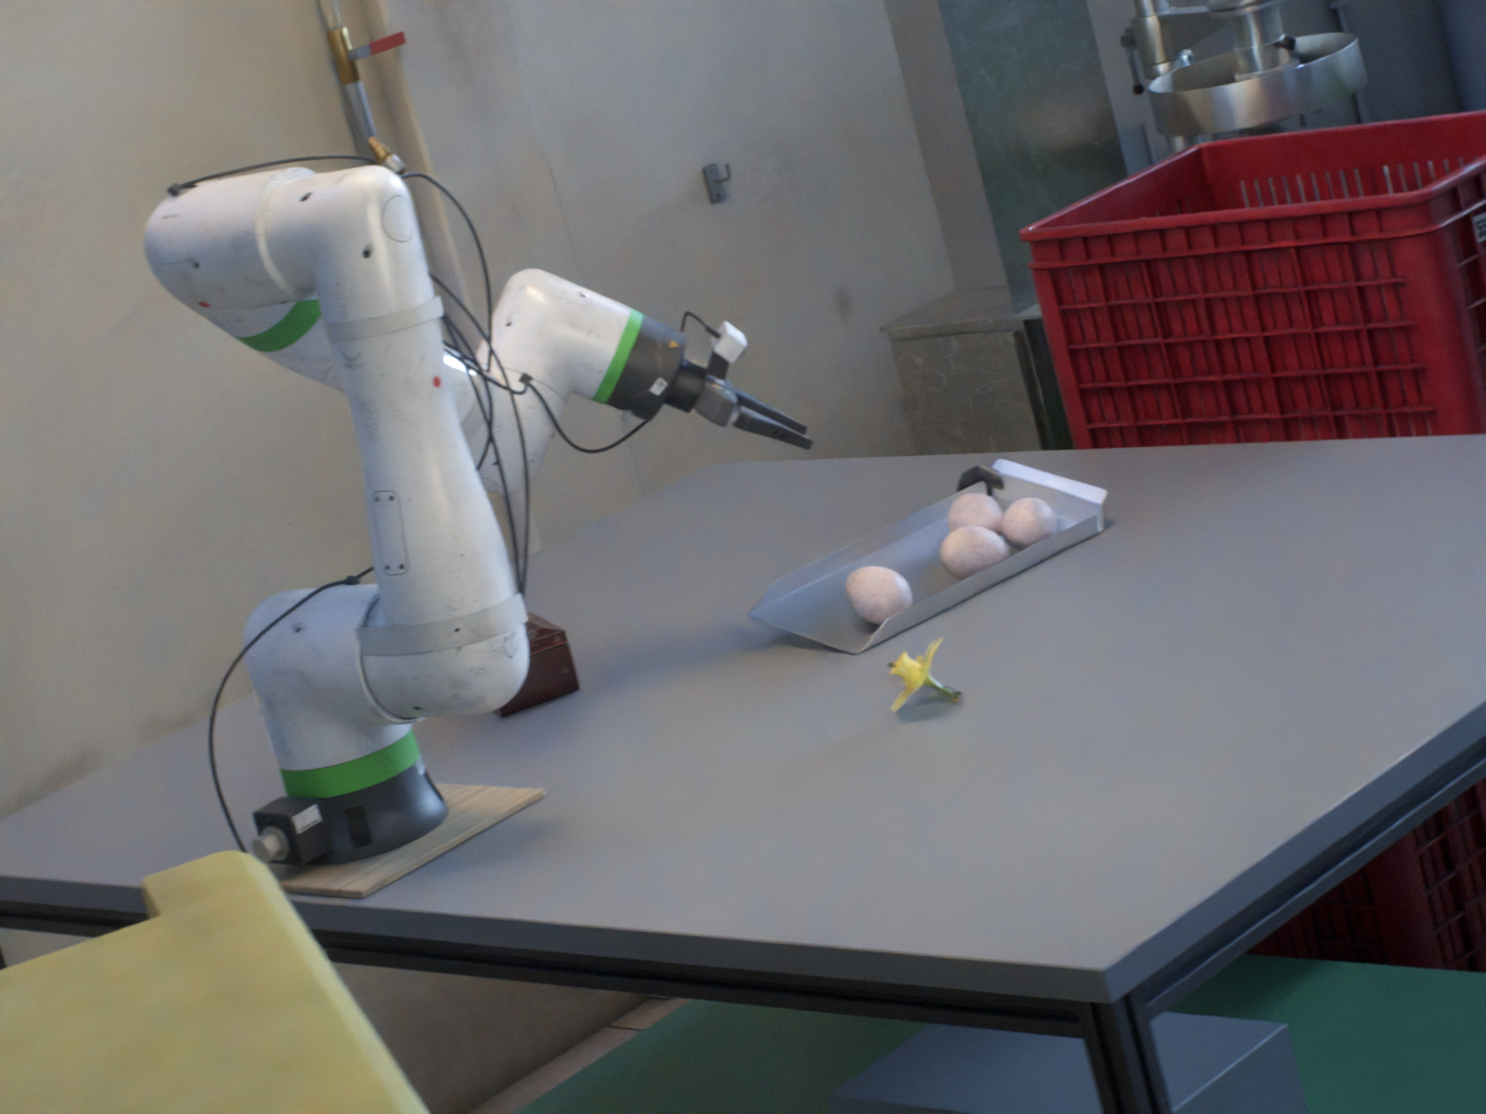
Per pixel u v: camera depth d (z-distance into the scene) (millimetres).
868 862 3285
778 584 4047
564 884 3439
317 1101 1804
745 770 3628
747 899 3273
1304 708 3380
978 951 3014
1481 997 4252
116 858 3890
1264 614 3681
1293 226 4477
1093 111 5648
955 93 5661
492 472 3860
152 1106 1859
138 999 2034
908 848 3293
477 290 5310
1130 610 3810
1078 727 3494
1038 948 2987
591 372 3892
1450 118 4758
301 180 3485
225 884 2205
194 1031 1956
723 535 4546
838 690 3804
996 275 5738
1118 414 4891
